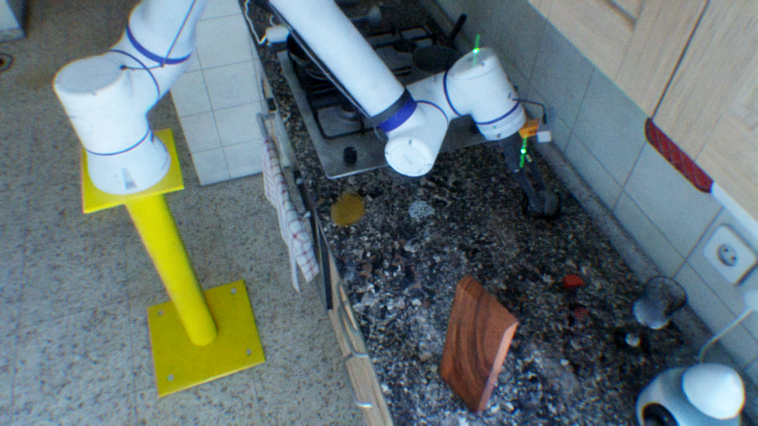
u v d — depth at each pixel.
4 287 2.270
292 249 1.613
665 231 1.139
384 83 1.053
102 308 2.207
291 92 1.657
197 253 2.387
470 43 1.743
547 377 1.074
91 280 2.294
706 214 1.028
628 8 0.645
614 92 1.183
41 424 1.907
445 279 1.221
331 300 1.840
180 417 1.925
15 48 3.400
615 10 0.659
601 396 1.049
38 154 2.786
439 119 1.133
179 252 1.715
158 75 1.370
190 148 2.465
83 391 1.984
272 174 1.693
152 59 1.331
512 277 1.225
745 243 0.957
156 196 1.530
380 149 1.486
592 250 1.275
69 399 1.965
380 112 1.076
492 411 1.030
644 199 1.175
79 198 2.593
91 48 3.405
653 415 0.958
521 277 1.226
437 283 1.214
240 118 2.439
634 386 1.063
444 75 1.168
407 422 1.015
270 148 1.747
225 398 1.969
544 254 1.267
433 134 1.103
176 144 2.840
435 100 1.155
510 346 1.116
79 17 3.639
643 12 0.615
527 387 1.060
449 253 1.268
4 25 3.391
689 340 1.122
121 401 1.961
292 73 1.709
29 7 3.719
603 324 1.150
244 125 2.473
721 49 0.534
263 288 2.272
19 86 3.152
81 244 2.416
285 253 2.389
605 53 0.688
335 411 1.941
